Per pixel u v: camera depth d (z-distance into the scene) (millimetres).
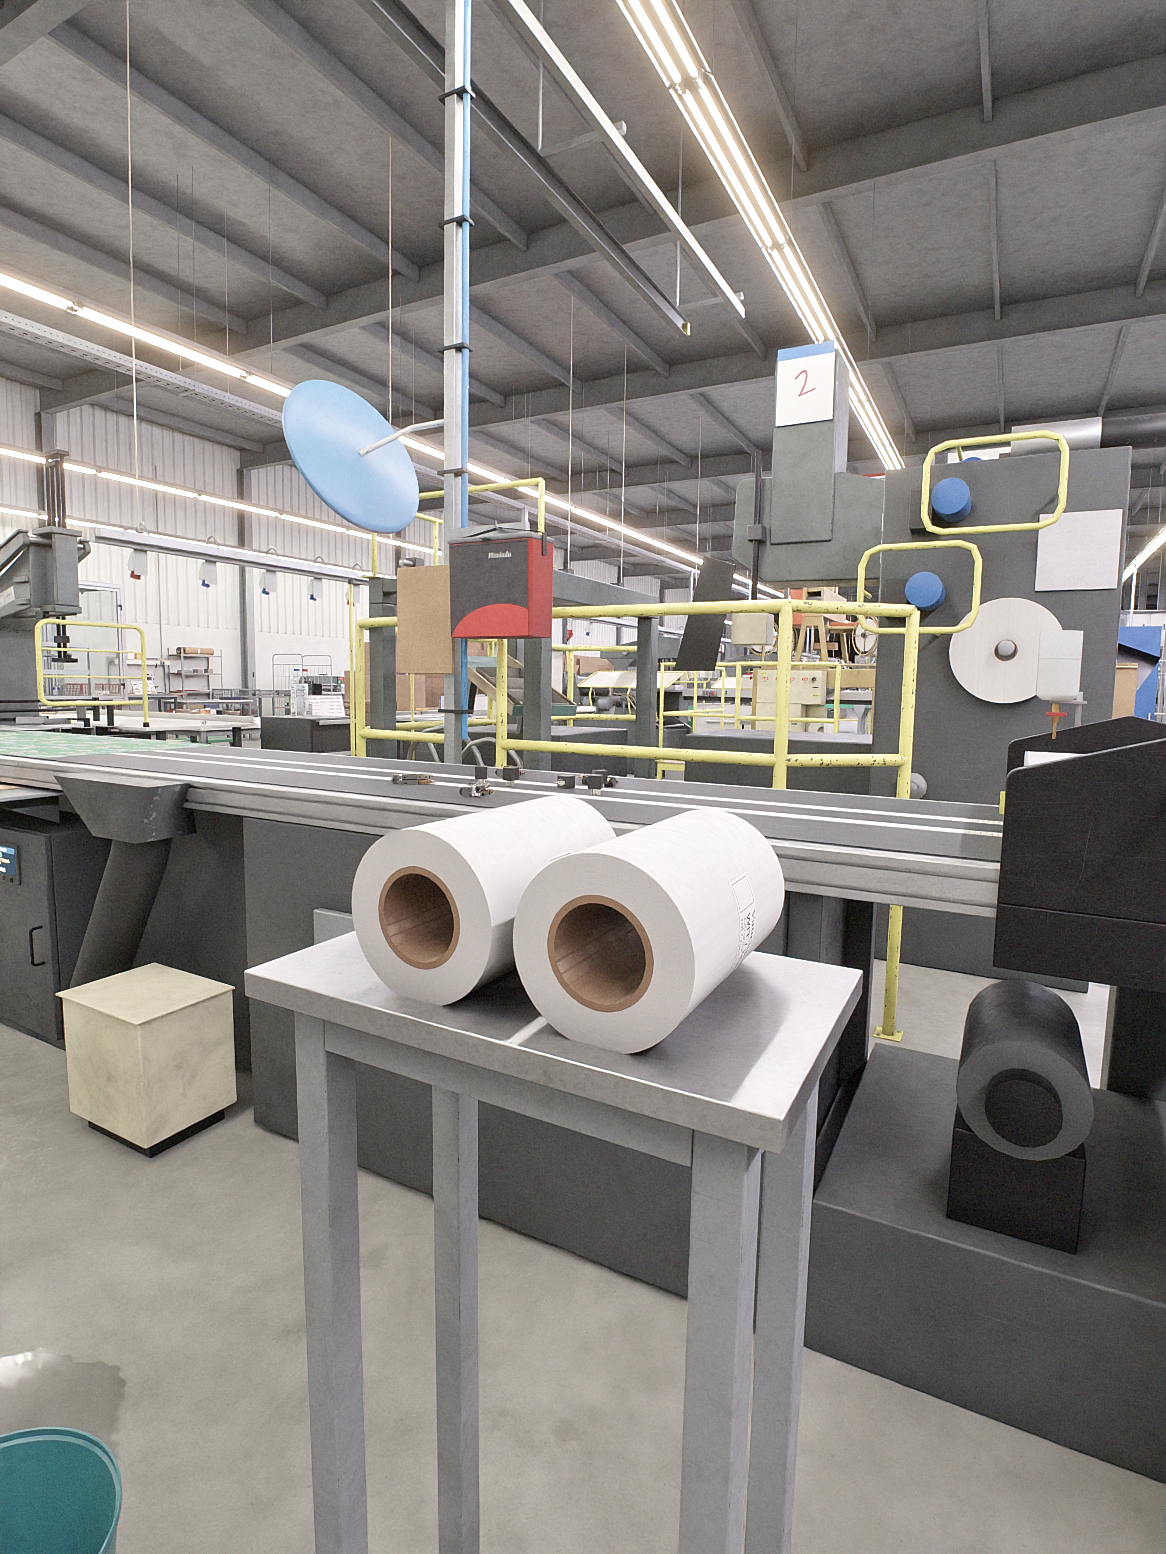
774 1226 741
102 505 15914
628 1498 1160
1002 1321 1270
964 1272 1293
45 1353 1387
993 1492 1169
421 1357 1407
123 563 16386
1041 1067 1241
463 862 628
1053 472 3067
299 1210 1800
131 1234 1703
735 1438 561
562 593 3393
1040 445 3174
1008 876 1167
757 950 1403
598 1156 1600
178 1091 2006
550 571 2786
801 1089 532
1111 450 2970
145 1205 1801
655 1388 1351
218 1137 2082
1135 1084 1780
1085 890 1121
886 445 8884
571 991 590
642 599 4114
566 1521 1125
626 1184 1574
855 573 4152
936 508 3098
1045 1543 1094
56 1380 1333
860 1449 1240
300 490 20309
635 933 704
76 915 2546
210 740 13183
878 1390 1349
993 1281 1272
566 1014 594
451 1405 964
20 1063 2451
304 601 20668
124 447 16224
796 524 4261
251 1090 2328
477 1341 981
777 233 4744
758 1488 772
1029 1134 1216
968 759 3301
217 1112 2148
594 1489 1173
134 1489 1152
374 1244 1695
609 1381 1364
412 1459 1215
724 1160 542
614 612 2793
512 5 3056
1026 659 3113
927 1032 2798
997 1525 1120
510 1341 1447
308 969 729
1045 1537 1102
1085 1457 1223
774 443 4280
